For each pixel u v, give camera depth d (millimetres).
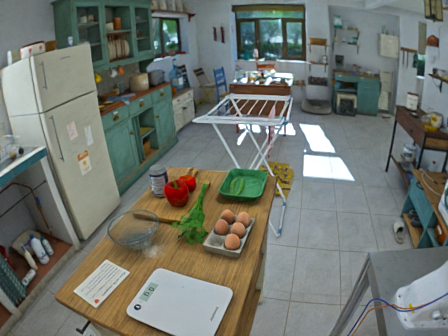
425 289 466
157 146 3386
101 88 2780
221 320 549
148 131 3159
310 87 5079
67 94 1655
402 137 3731
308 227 2090
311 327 1285
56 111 1578
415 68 4139
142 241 804
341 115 4761
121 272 681
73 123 1762
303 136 3843
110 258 732
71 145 1769
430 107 2121
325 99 5097
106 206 2236
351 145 3496
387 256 688
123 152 2666
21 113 1539
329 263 1718
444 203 1260
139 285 644
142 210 919
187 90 4132
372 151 3297
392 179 2627
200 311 555
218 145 3680
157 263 719
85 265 698
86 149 1938
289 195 2521
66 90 1638
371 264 681
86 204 1976
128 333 507
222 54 5266
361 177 2719
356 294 774
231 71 5392
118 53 2664
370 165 2950
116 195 2376
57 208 1700
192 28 4970
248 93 3627
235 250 726
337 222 2109
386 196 2356
